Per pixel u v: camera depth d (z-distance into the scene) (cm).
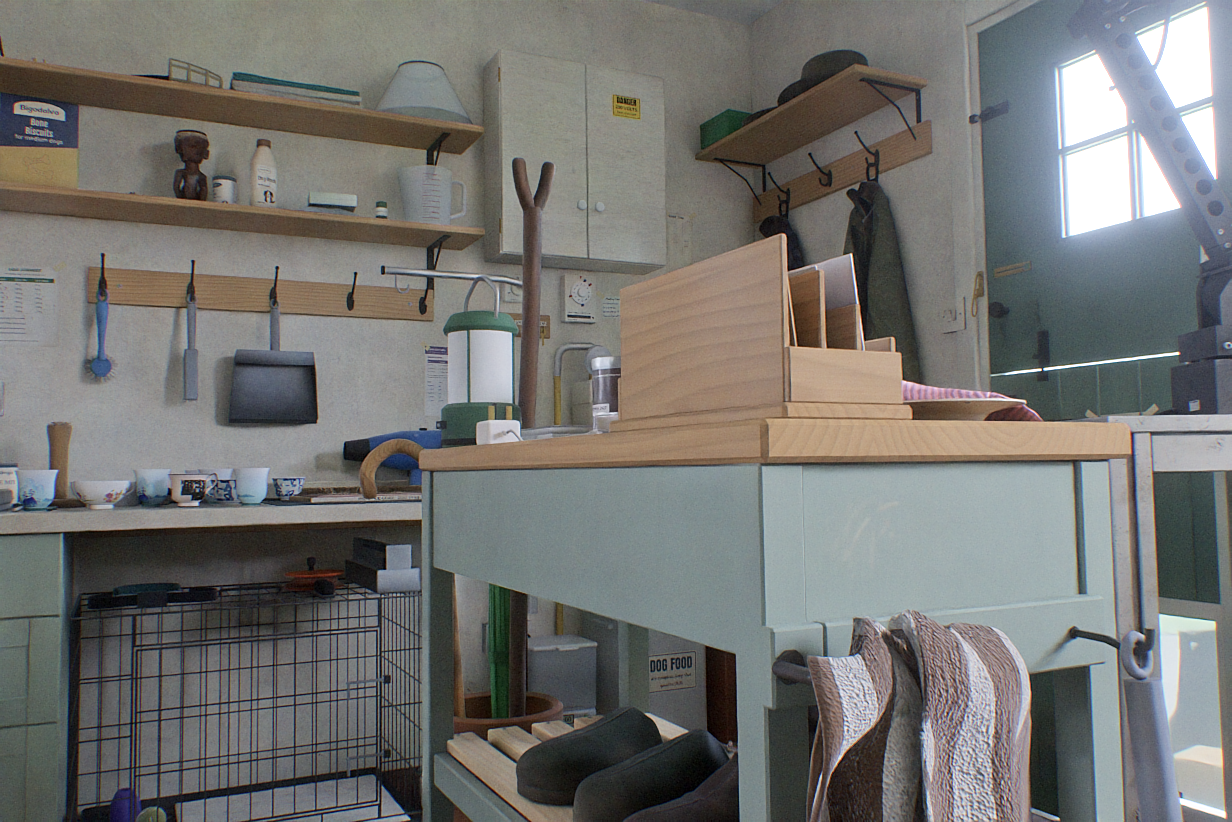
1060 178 240.3
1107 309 227.5
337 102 272.8
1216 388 107.8
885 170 292.4
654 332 82.4
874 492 67.5
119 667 259.0
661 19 344.2
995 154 257.5
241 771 268.8
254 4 284.3
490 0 316.5
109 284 261.8
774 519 63.3
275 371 278.2
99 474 259.7
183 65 275.1
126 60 268.7
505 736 131.9
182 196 259.6
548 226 302.1
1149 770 66.1
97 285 260.5
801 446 63.6
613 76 315.2
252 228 275.5
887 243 282.9
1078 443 74.9
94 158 263.9
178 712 264.4
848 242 293.1
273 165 267.5
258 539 276.0
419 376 298.8
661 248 319.1
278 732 275.1
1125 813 92.2
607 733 109.2
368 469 149.9
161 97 258.5
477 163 311.2
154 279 266.6
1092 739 74.8
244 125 280.0
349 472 288.1
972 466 71.6
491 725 138.8
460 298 306.1
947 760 58.3
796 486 64.2
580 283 319.1
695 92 348.5
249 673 272.7
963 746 58.7
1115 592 93.5
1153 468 94.3
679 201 342.8
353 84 295.4
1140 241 220.3
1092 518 76.2
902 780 56.2
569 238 304.9
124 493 214.3
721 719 296.9
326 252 289.0
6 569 199.9
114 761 257.2
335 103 272.4
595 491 86.3
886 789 55.9
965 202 263.8
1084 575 75.5
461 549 120.2
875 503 67.5
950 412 78.5
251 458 276.6
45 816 200.2
